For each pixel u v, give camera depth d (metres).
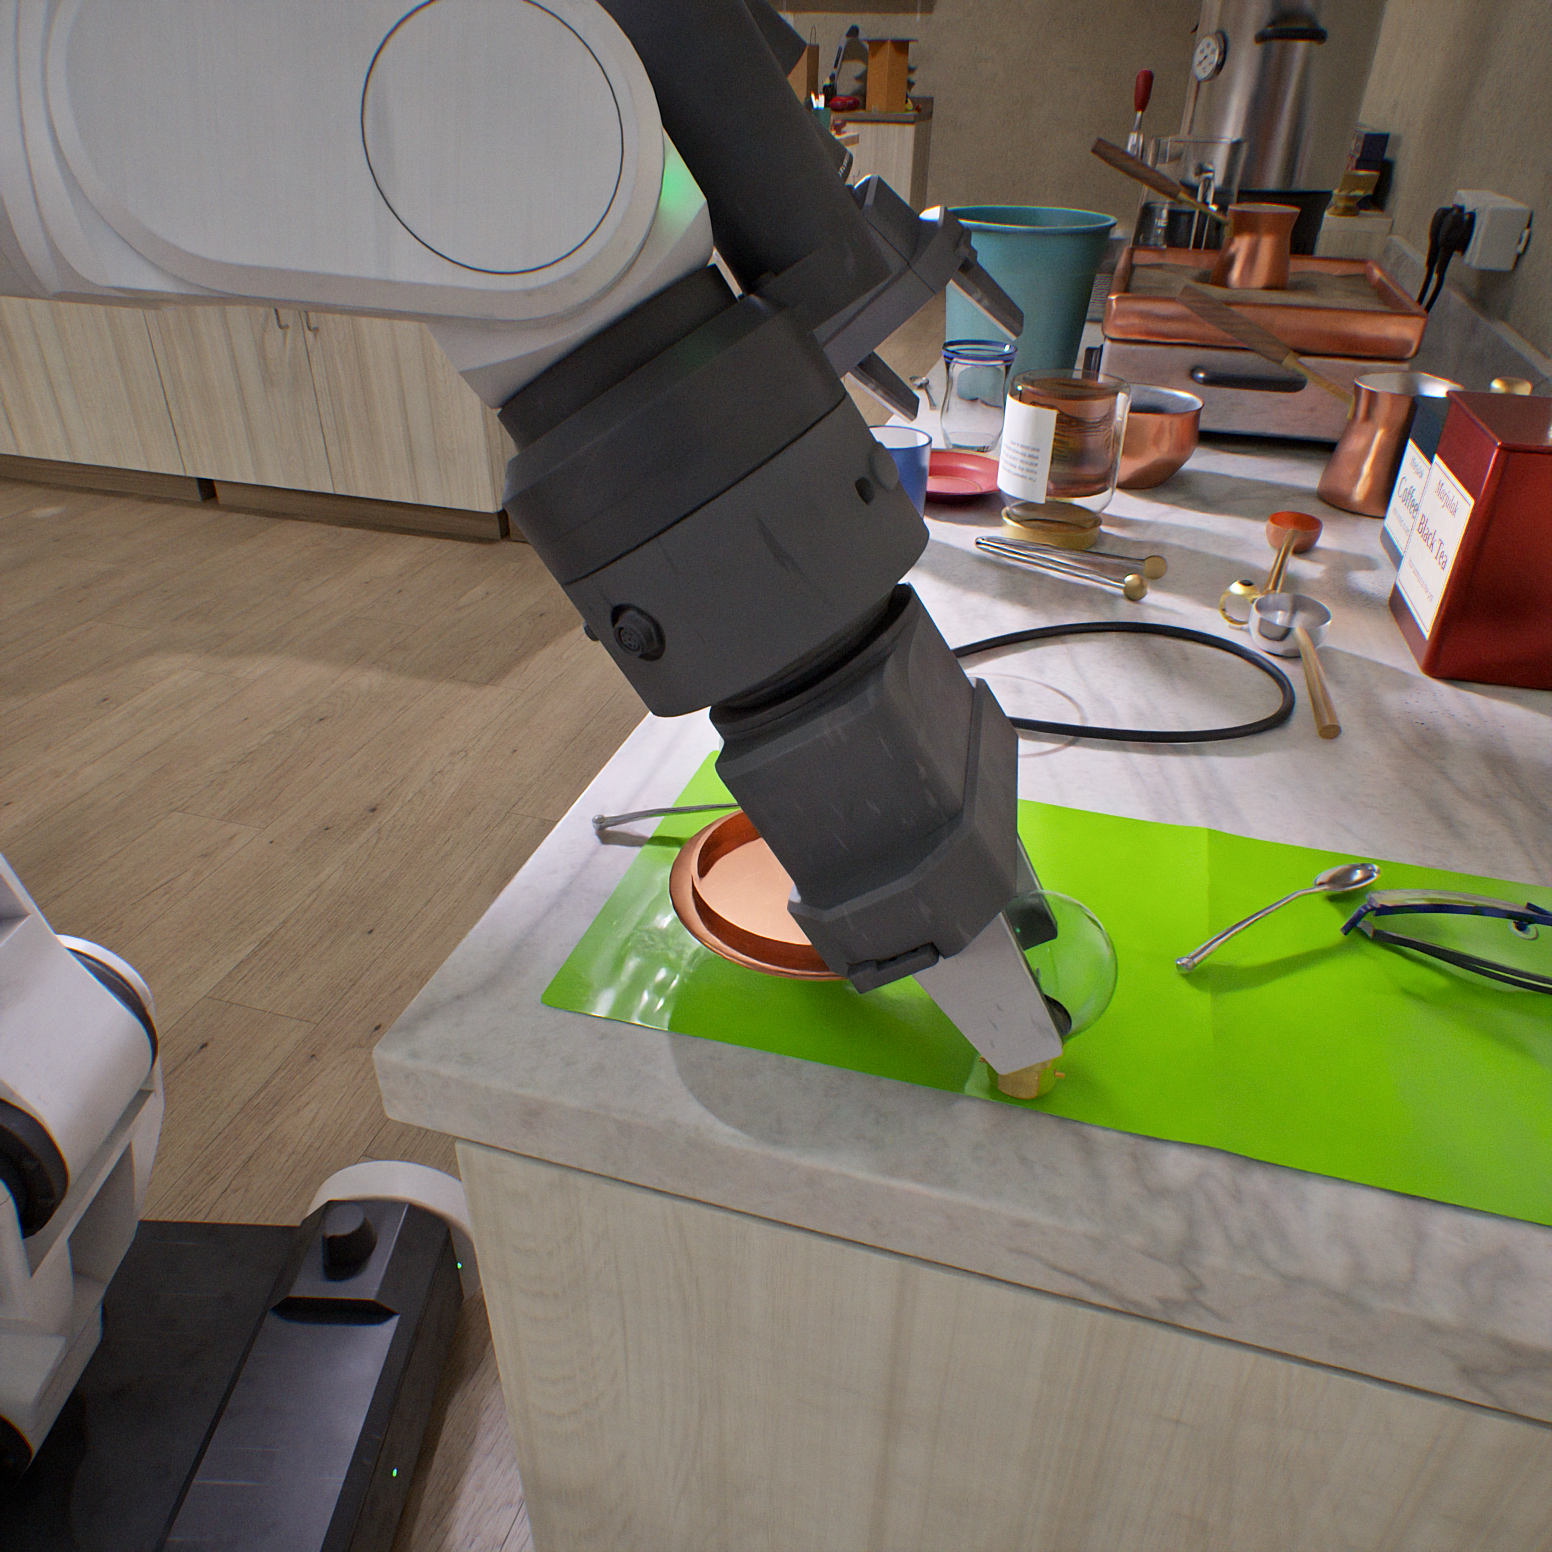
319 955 1.783
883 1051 0.390
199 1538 0.911
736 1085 0.378
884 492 0.280
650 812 0.497
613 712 2.449
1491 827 0.511
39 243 0.232
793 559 0.265
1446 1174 0.350
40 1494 0.957
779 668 0.272
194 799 2.144
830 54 6.736
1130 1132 0.363
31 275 0.250
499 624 2.813
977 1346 0.375
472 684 2.546
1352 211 1.804
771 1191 0.365
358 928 1.839
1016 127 6.656
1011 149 6.718
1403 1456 0.344
